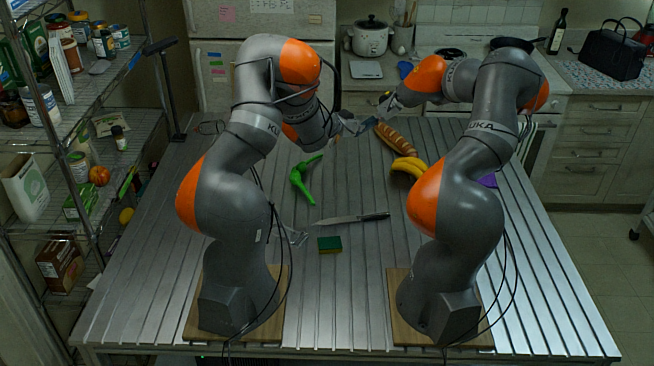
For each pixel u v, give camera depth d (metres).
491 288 1.501
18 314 1.760
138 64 2.865
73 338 1.344
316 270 1.553
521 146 2.673
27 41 1.657
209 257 1.287
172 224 1.720
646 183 2.973
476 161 1.202
